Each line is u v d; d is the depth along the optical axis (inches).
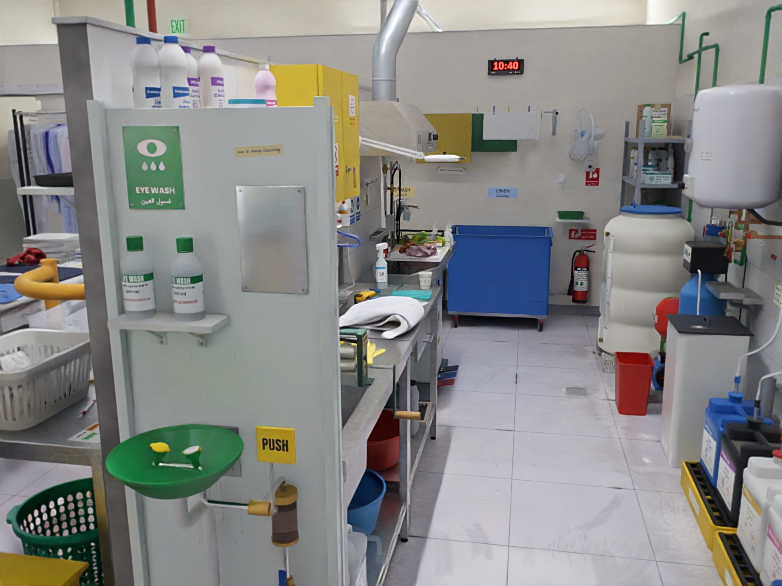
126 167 67.51
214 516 71.68
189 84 78.95
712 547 116.48
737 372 130.26
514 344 229.48
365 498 115.75
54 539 87.12
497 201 260.75
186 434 69.78
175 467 64.51
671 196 242.00
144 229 68.75
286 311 67.82
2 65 286.21
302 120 63.42
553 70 247.09
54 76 282.99
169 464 64.62
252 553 74.69
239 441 66.82
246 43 265.42
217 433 69.38
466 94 254.43
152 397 72.78
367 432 82.02
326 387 67.50
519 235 259.91
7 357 86.49
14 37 330.31
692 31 219.38
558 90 248.23
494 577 110.53
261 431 61.56
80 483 101.70
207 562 72.50
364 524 105.80
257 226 66.22
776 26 144.23
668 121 227.42
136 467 65.68
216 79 78.46
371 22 333.06
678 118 235.26
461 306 246.02
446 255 184.00
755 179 129.78
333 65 261.11
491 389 190.09
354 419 83.01
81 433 81.19
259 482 72.60
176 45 70.23
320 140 62.31
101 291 72.24
